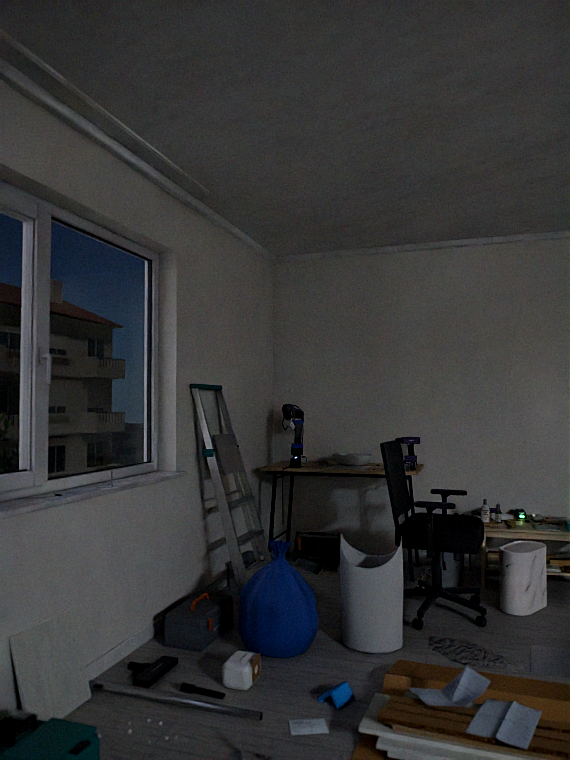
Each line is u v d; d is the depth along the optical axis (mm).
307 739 2193
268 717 2354
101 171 2843
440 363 4701
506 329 4546
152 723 2308
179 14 1945
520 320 4515
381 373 4853
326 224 4254
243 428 4498
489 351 4582
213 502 3971
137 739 2194
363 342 4913
